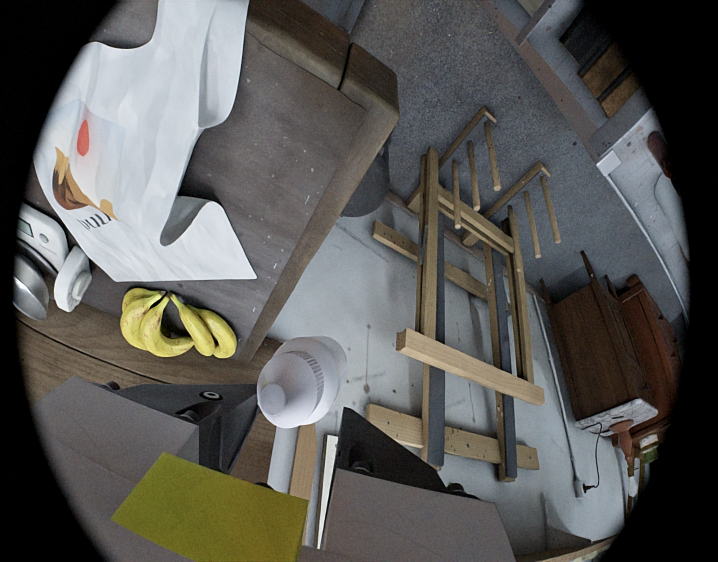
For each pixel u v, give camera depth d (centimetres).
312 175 30.9
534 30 52.0
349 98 25.3
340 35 28.2
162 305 48.0
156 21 20.8
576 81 57.4
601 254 153.7
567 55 54.0
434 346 88.0
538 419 124.9
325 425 75.4
